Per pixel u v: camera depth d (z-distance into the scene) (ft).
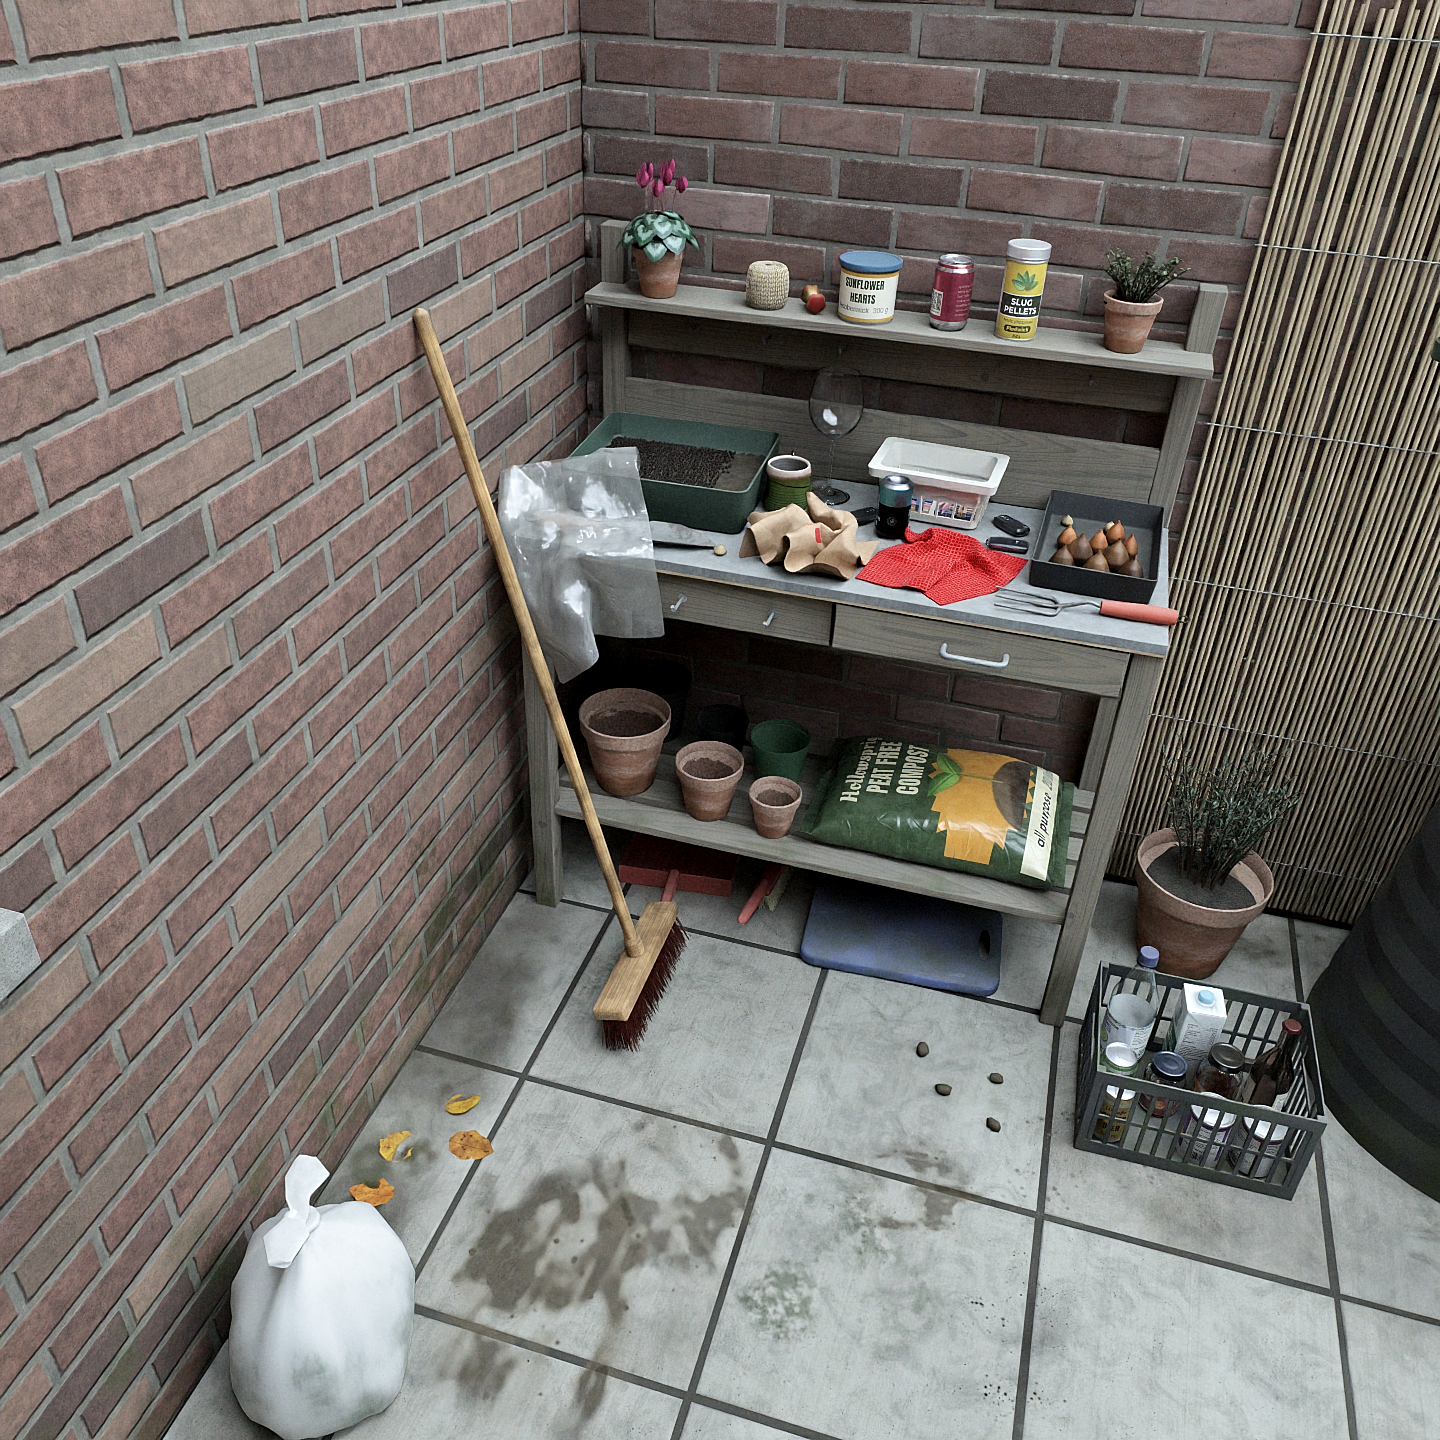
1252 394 7.095
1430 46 6.090
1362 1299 6.505
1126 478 7.434
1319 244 6.619
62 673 4.219
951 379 7.486
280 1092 6.167
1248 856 8.327
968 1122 7.335
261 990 5.817
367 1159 6.980
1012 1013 8.064
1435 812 7.076
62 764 4.299
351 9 5.062
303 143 4.927
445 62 5.830
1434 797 8.130
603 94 7.299
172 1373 5.704
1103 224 6.917
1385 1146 7.145
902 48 6.741
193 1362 5.861
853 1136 7.229
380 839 6.683
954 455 7.565
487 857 8.192
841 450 7.849
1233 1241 6.754
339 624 5.869
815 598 6.786
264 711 5.410
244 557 5.067
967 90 6.753
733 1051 7.720
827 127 7.051
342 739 6.097
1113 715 8.282
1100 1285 6.509
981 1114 7.387
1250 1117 6.723
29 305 3.798
